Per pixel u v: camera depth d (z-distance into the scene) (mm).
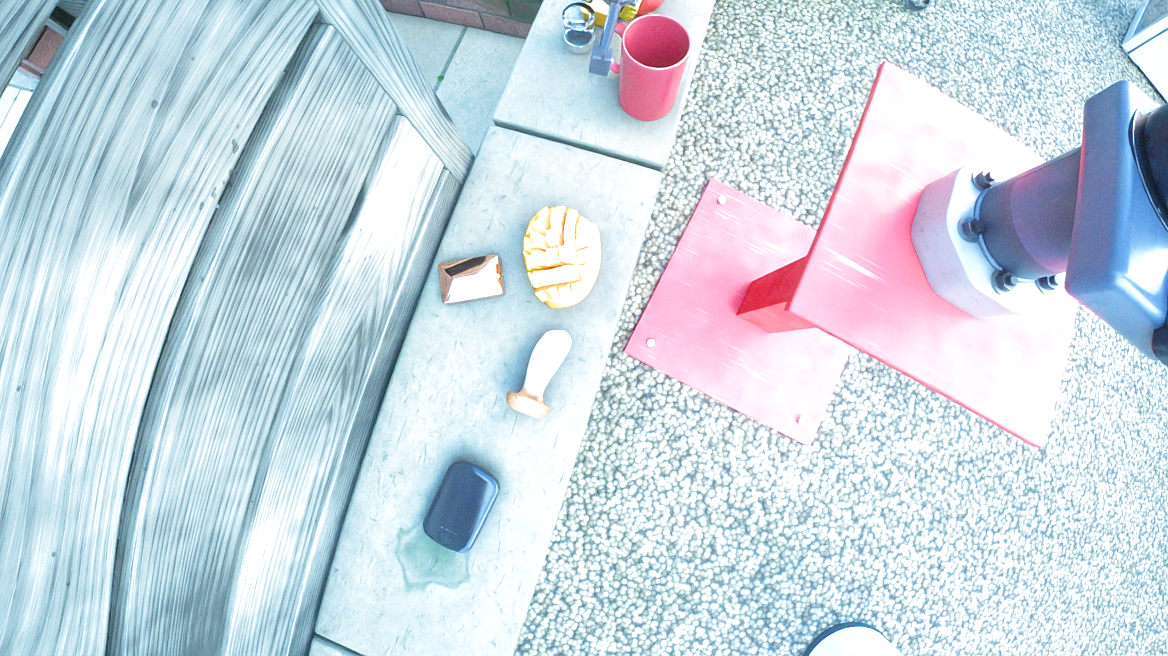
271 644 328
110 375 157
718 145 981
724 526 839
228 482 250
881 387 887
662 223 947
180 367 198
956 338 340
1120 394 878
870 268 351
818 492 850
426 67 1126
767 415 865
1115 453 851
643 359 884
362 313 368
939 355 338
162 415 192
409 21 1154
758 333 894
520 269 460
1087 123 211
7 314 106
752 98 1003
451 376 440
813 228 948
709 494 850
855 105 1004
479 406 435
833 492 850
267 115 220
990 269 304
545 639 799
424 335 447
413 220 409
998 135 375
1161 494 825
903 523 837
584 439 869
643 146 484
